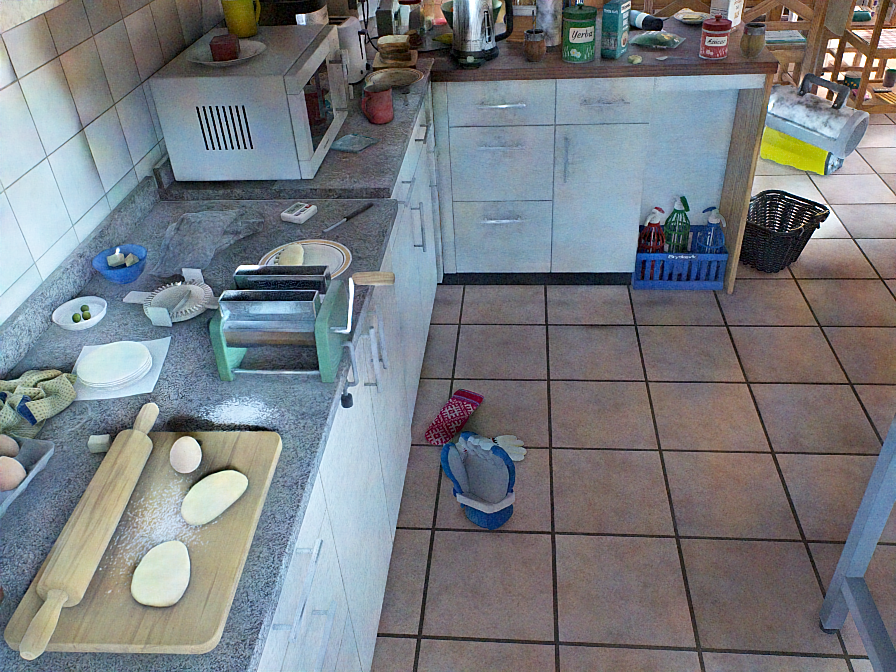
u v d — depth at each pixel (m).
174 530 1.022
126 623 0.909
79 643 0.891
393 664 1.837
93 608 0.929
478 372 2.733
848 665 1.778
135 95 1.825
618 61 2.590
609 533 2.124
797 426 2.426
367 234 1.715
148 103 1.888
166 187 1.926
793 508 2.162
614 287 3.140
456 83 2.653
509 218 2.937
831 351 2.725
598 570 2.025
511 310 3.043
